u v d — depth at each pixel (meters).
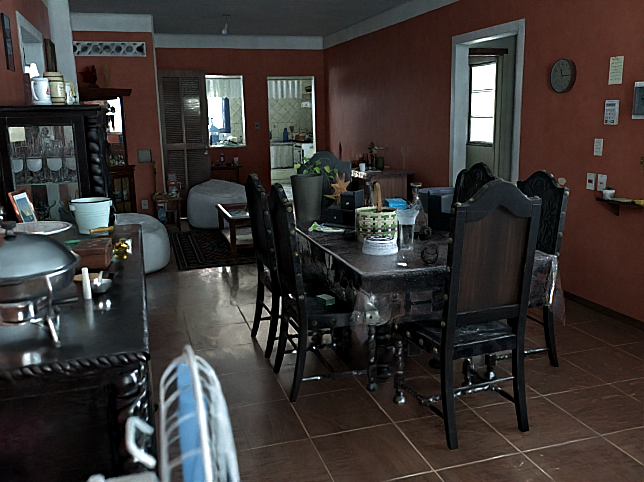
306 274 3.830
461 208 2.447
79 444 1.367
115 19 7.495
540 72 4.839
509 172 7.542
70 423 1.351
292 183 4.004
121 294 1.793
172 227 8.192
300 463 2.596
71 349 1.374
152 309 4.720
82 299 1.752
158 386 3.367
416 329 2.851
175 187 8.050
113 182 7.518
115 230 2.815
